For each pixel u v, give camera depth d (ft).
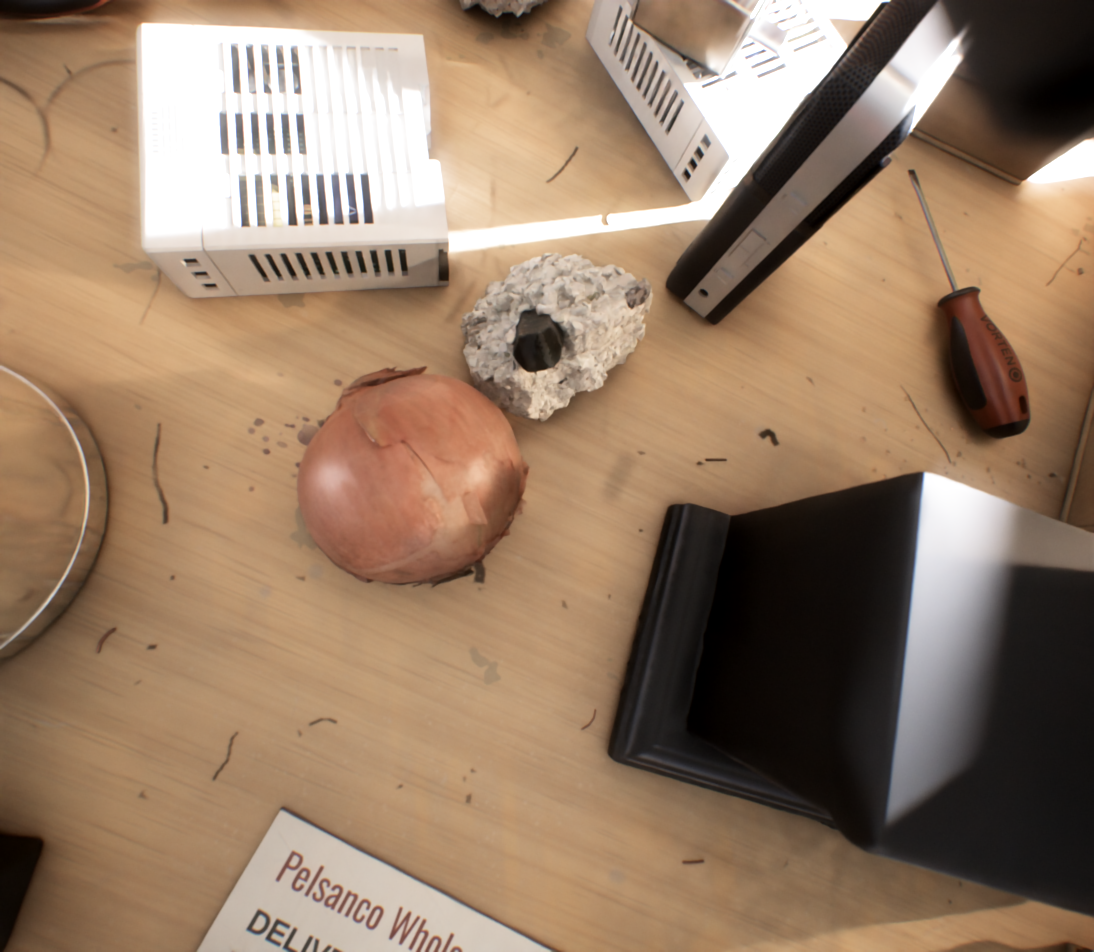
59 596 0.631
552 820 0.703
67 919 0.600
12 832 0.606
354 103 0.721
